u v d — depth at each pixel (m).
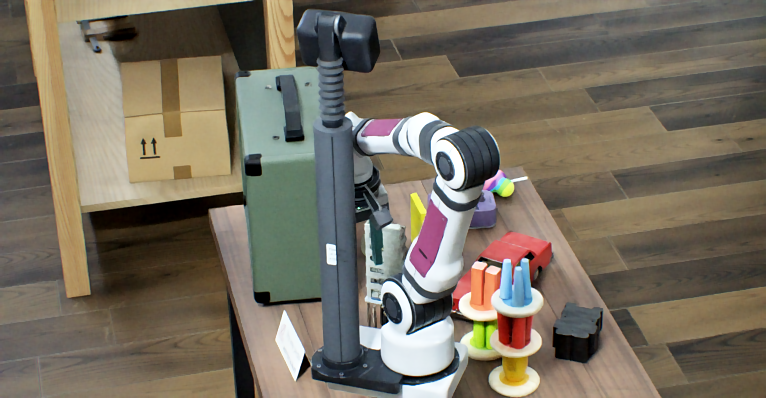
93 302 4.416
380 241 2.672
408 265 2.451
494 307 2.737
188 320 4.339
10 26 5.791
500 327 2.762
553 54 5.522
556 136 5.077
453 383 2.552
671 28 5.659
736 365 4.129
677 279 4.439
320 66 2.323
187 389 4.102
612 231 4.638
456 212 2.332
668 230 4.635
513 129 5.119
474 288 2.859
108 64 5.040
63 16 4.082
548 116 5.180
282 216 2.928
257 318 3.003
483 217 3.214
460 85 5.360
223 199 4.824
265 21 4.224
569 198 4.785
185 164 4.458
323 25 2.291
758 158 4.943
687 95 5.270
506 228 3.227
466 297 2.888
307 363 2.890
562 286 3.063
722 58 5.470
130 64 4.611
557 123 5.143
